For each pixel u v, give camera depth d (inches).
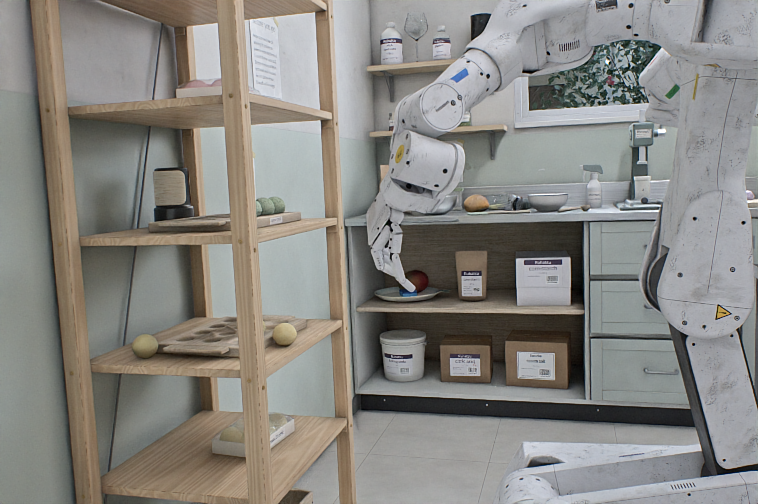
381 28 131.32
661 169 121.08
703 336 48.34
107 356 53.33
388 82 132.17
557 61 45.26
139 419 59.62
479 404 115.05
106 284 55.58
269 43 86.60
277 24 89.01
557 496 53.41
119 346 57.09
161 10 58.05
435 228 132.31
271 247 86.49
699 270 47.83
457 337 124.94
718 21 40.78
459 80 41.62
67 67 51.64
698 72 48.44
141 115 51.27
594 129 123.32
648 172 121.70
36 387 48.17
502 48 42.49
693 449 56.18
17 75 46.93
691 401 53.62
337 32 112.63
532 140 126.29
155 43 62.73
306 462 54.89
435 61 121.72
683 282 48.10
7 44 46.13
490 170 128.92
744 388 50.21
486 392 114.04
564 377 113.71
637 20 42.44
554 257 111.47
